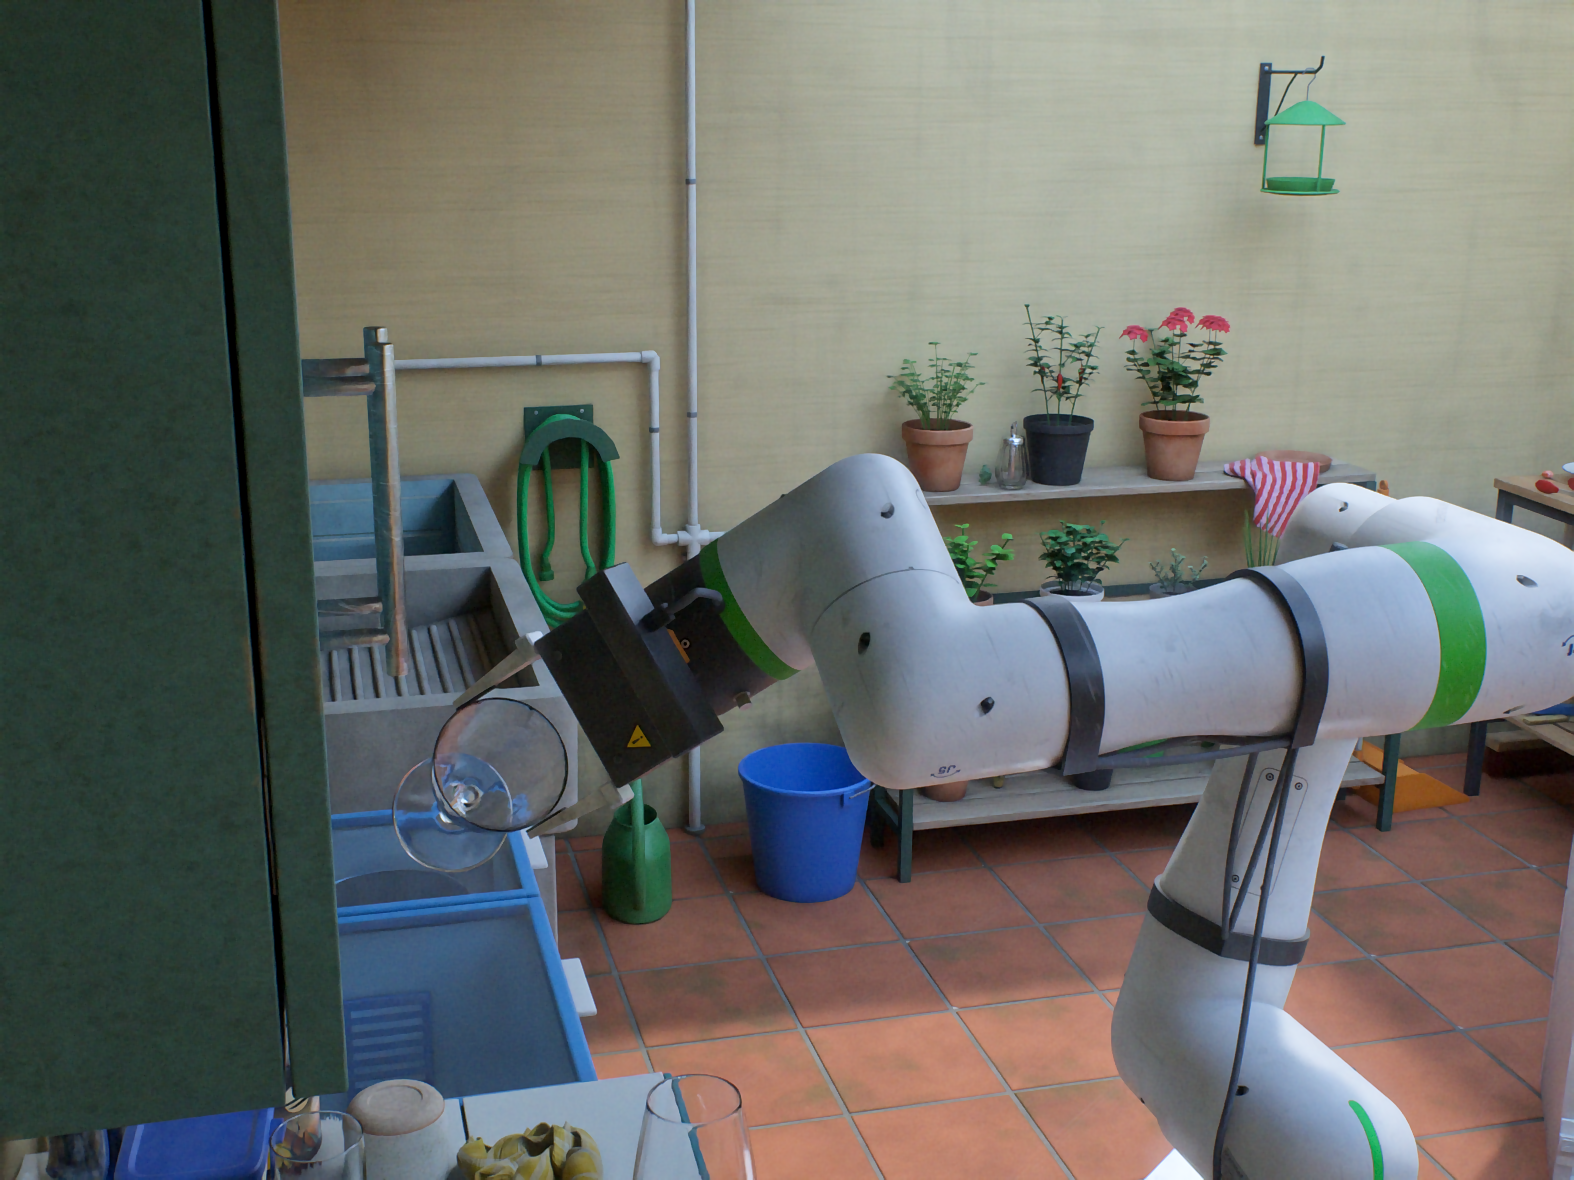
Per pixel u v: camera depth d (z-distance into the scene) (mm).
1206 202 4239
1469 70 4316
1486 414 4581
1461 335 4503
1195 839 1434
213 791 559
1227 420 4404
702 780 4313
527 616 2927
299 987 585
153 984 571
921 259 4104
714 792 4329
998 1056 3335
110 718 545
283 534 545
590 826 4273
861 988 3579
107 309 514
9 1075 567
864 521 1138
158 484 530
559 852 4191
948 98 4021
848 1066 3299
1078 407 4297
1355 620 1141
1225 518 4475
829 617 1118
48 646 535
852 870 3976
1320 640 1132
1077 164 4136
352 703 2524
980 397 4229
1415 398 4518
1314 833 1410
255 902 572
